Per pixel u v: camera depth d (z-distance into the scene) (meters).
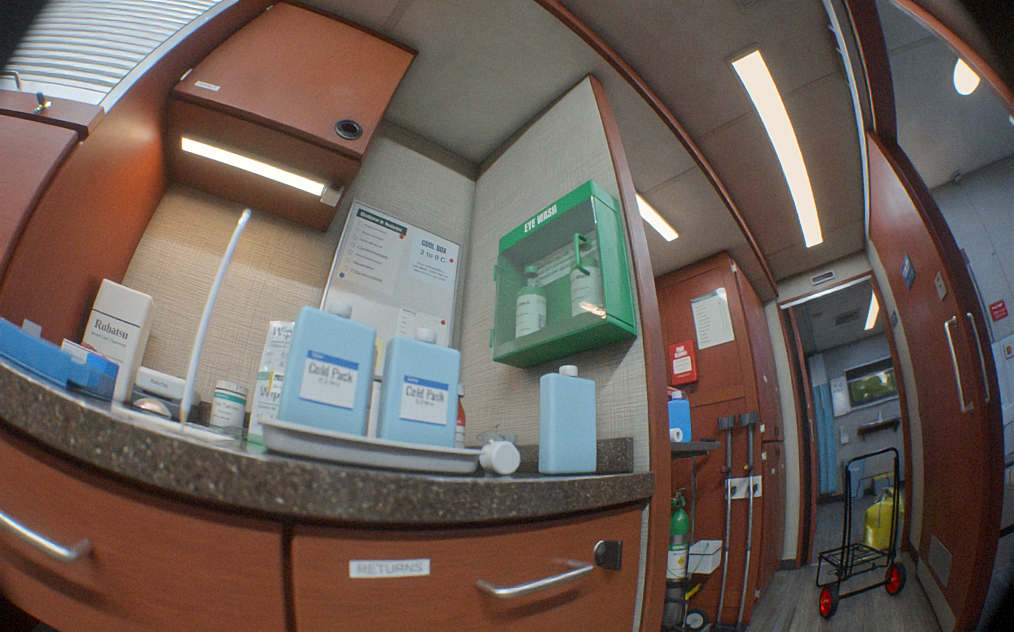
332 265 0.839
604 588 0.377
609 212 0.641
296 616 0.174
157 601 0.104
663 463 0.504
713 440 1.366
